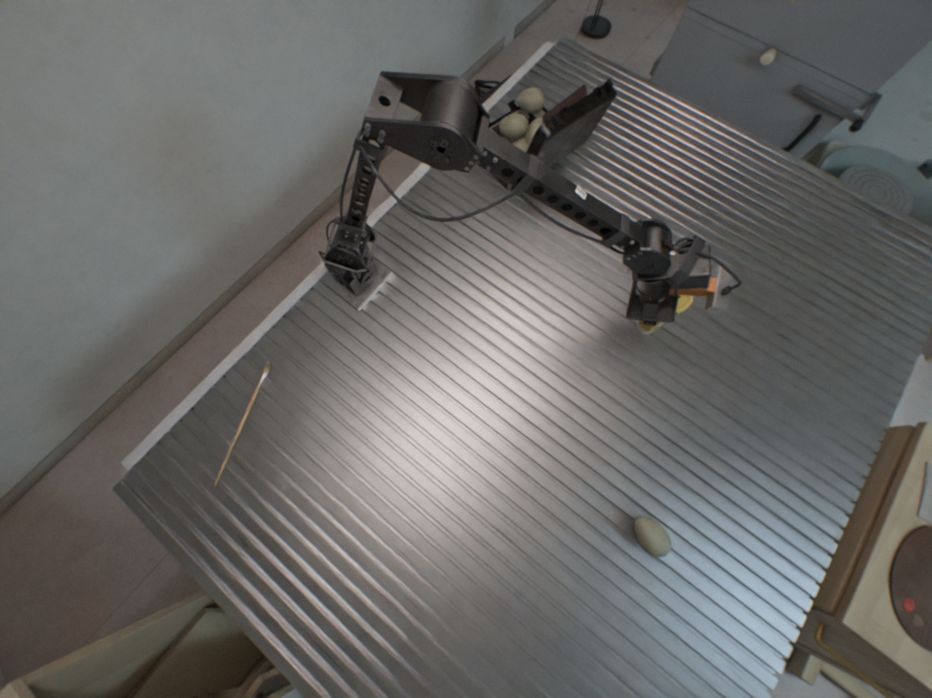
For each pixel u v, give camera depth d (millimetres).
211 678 1189
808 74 1066
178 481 810
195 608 1019
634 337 910
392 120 439
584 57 1193
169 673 1061
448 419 848
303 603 740
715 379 886
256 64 1297
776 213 1013
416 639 721
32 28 862
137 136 1152
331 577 754
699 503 793
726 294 646
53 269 1189
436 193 1042
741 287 955
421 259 973
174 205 1370
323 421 848
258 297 1876
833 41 986
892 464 886
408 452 827
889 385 867
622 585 747
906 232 994
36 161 1006
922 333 906
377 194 2061
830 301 935
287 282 1901
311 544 783
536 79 1164
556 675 713
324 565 760
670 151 1077
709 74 1217
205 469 821
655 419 846
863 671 975
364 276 870
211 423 848
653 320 741
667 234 608
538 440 834
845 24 951
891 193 1458
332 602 741
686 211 1015
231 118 1342
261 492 803
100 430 1680
